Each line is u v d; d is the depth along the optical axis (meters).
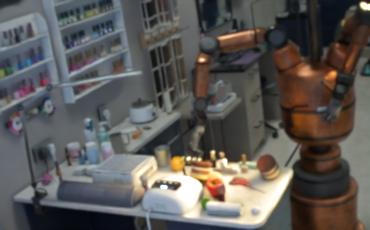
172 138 3.282
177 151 3.339
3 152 2.501
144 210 2.178
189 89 4.166
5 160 2.516
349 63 2.019
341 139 2.373
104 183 2.350
